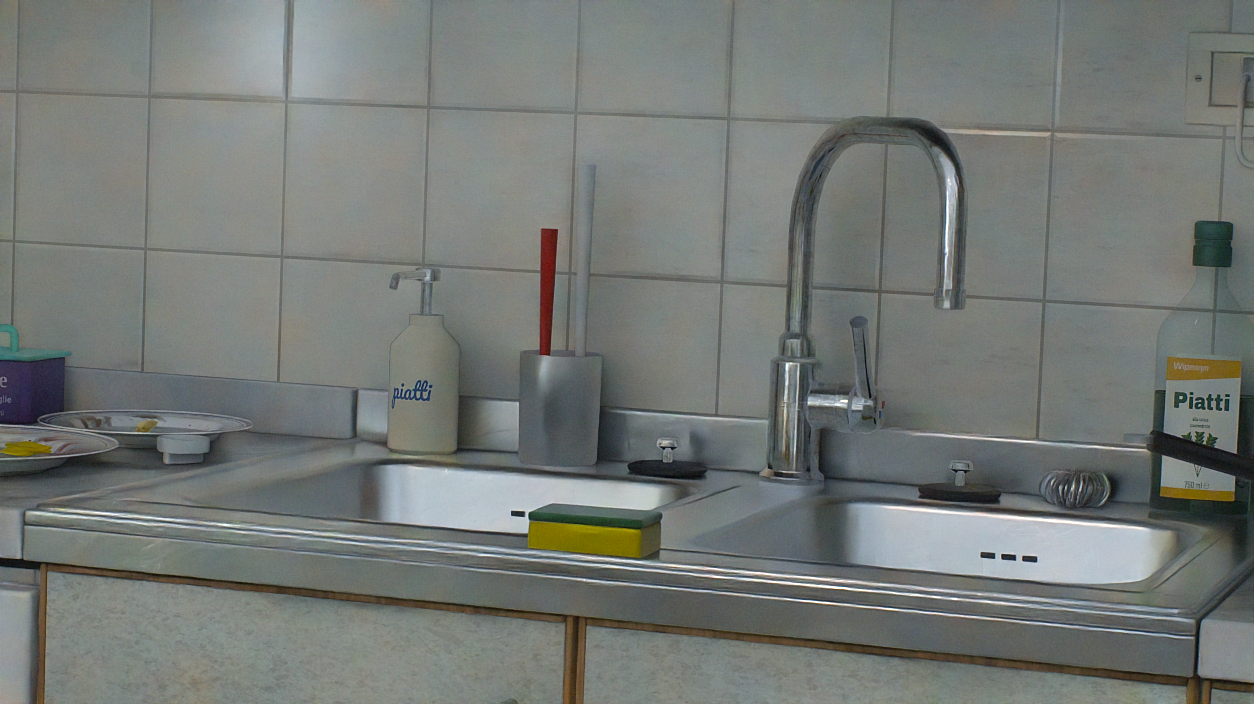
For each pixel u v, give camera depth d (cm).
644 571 210.4
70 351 292.0
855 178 267.3
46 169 296.2
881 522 254.2
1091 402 261.1
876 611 204.6
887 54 265.6
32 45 295.9
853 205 267.6
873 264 267.3
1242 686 198.3
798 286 261.5
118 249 294.0
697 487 257.9
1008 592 202.1
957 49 263.4
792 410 261.2
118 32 292.5
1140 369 259.5
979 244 263.8
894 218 266.3
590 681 214.7
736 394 272.5
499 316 280.2
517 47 277.9
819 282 269.1
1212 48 254.8
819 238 268.9
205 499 241.8
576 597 212.3
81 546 226.2
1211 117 255.2
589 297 276.9
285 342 288.2
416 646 219.4
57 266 296.5
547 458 268.4
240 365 290.0
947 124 264.1
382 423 282.0
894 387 267.3
